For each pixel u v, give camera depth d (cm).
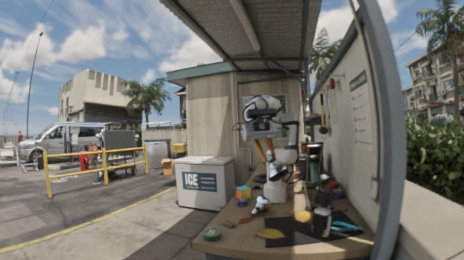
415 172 93.4
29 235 101.7
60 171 446.8
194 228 217.4
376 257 33.1
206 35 194.4
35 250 85.2
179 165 293.3
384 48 36.7
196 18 164.4
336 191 84.3
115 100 1684.6
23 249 74.4
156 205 291.4
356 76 66.0
